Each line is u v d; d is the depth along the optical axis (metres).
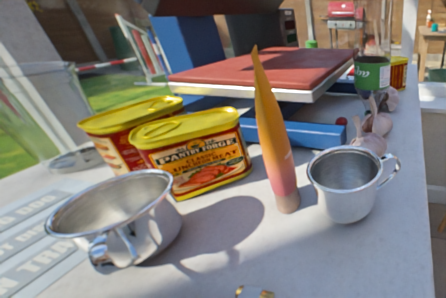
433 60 4.886
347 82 0.563
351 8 4.040
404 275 0.192
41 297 0.176
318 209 0.255
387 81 0.406
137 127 0.249
